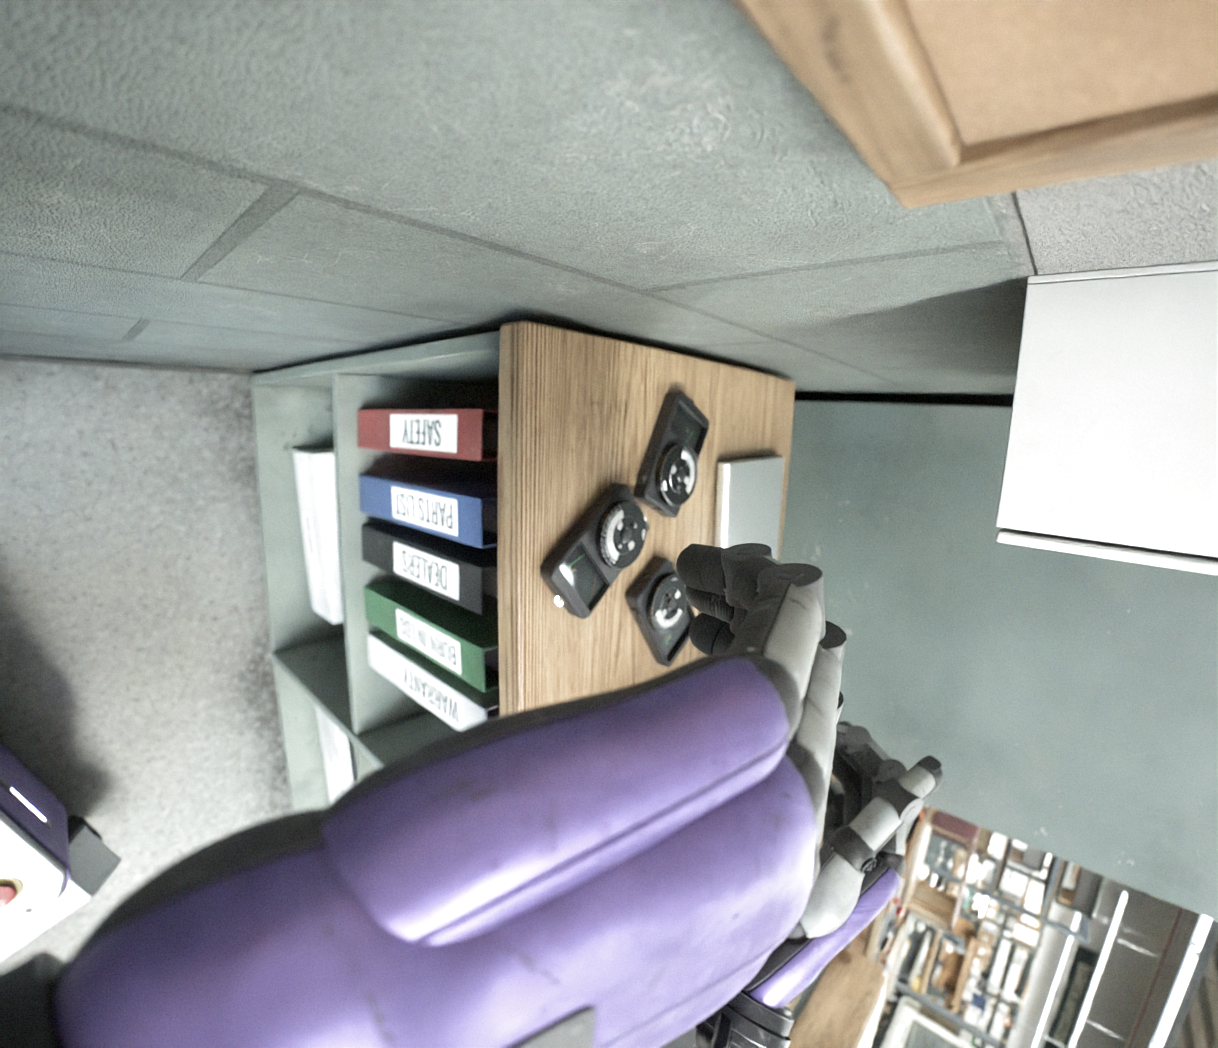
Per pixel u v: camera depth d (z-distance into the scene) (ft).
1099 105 0.335
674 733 0.405
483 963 0.330
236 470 3.357
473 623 2.096
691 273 0.963
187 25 0.348
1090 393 0.779
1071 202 0.556
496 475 2.624
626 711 0.417
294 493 3.370
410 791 0.347
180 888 0.295
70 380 2.679
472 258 0.915
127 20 0.340
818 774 0.519
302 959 0.275
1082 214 0.581
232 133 0.495
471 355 1.598
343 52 0.382
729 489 1.992
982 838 13.703
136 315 1.418
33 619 2.703
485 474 2.652
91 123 0.468
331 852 0.320
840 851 1.485
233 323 1.551
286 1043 0.259
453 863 0.325
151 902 0.289
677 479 1.727
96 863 2.684
